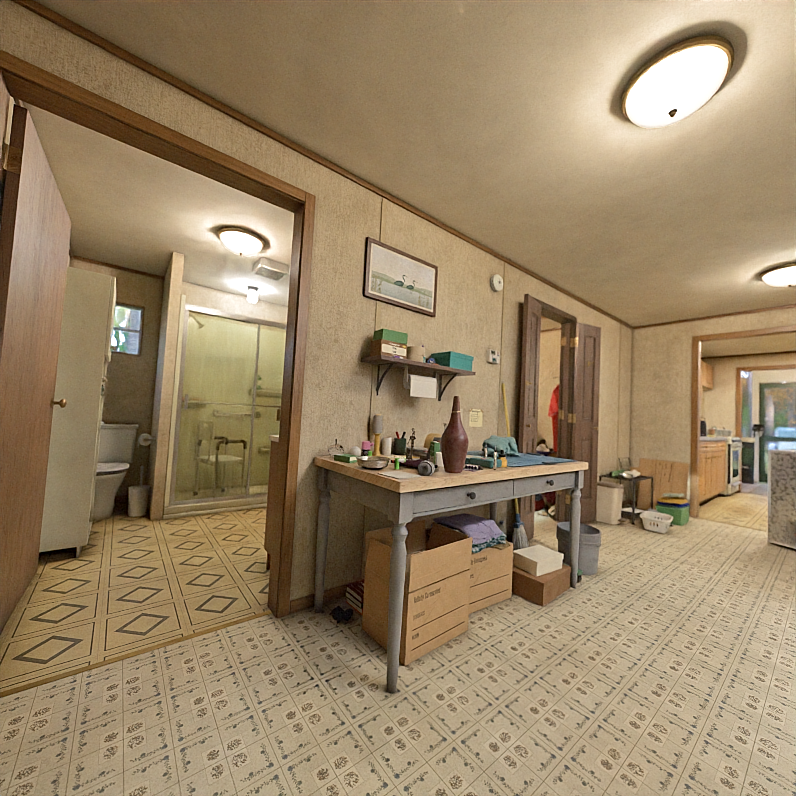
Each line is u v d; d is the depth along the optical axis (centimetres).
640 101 131.0
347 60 129.7
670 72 120.9
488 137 161.7
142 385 352.8
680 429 412.1
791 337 466.7
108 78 128.4
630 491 447.4
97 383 223.1
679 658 151.7
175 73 138.4
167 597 178.3
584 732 112.8
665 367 427.7
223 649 142.5
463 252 250.8
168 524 285.0
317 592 171.3
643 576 233.2
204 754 99.3
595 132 155.9
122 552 228.2
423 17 114.4
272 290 388.0
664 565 253.8
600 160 172.2
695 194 193.4
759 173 175.3
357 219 195.1
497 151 169.9
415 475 134.2
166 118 139.5
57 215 174.4
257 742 103.7
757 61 122.5
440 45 122.7
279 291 390.1
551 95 139.3
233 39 124.4
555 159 173.1
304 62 131.3
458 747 105.4
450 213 223.6
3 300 121.2
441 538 180.9
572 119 149.8
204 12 116.3
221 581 197.3
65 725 105.9
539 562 196.2
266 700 118.7
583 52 122.6
